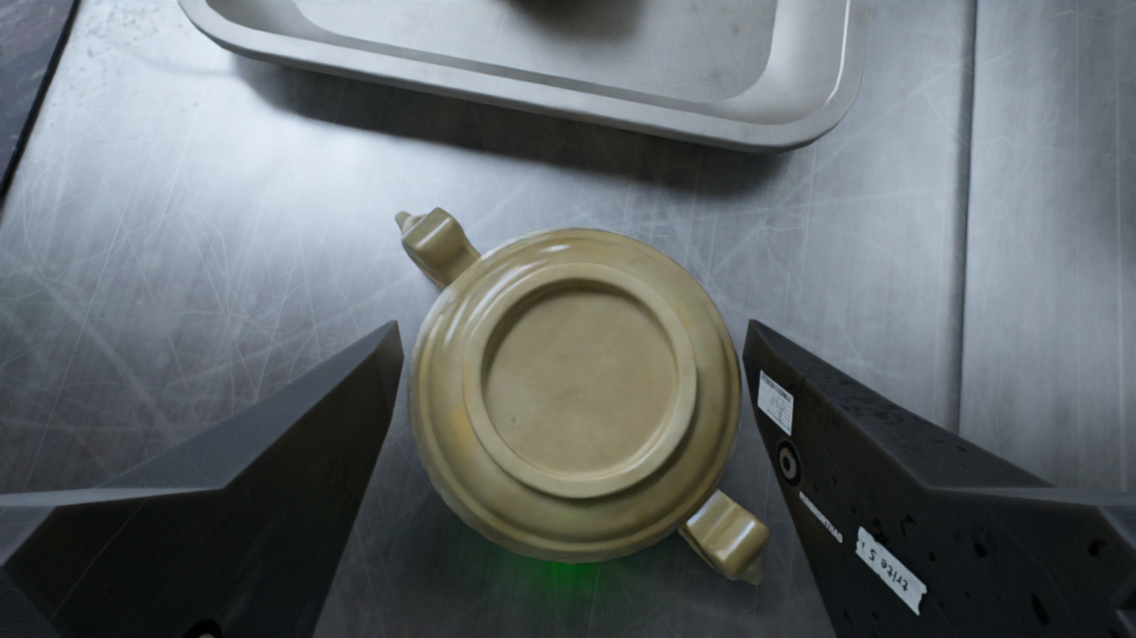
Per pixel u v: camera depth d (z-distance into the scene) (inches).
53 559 2.04
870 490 3.29
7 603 1.97
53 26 6.22
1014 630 2.41
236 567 3.02
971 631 2.64
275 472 3.28
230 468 3.02
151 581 2.49
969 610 2.64
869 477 3.29
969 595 2.64
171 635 2.62
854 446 3.41
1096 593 2.03
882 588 3.26
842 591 3.67
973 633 2.63
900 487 3.04
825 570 3.85
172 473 2.98
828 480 3.72
